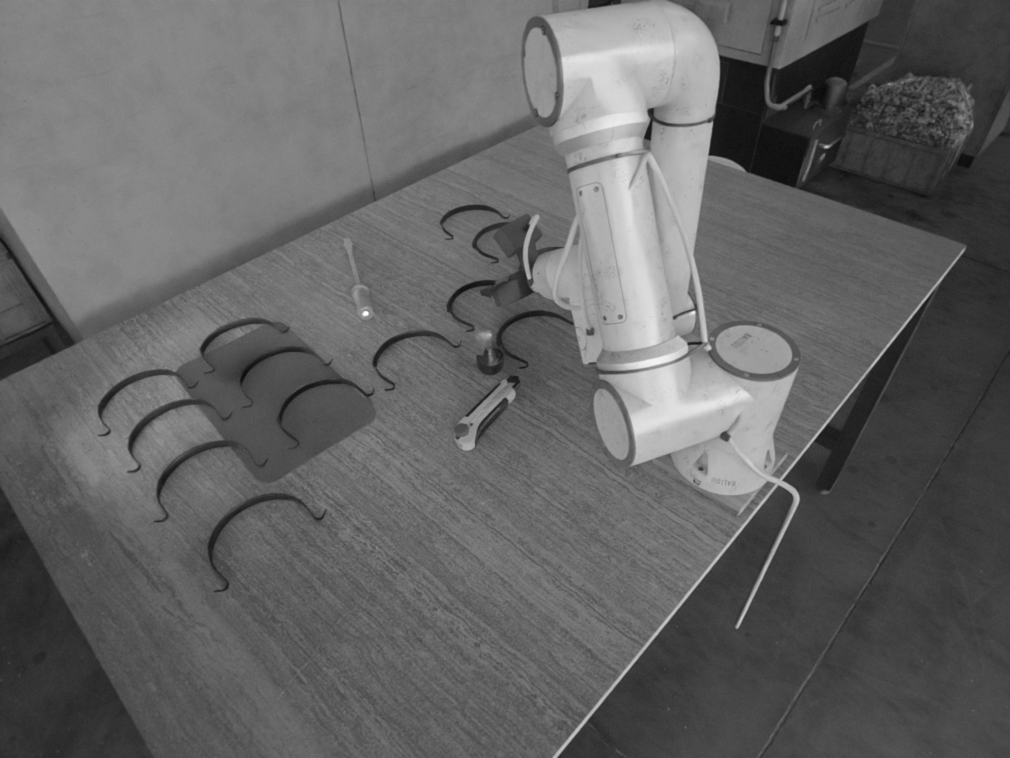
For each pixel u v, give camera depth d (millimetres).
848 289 1279
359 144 1624
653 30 703
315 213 1627
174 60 1232
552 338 1199
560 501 935
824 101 3178
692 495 935
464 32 1687
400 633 800
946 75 3296
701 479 919
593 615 809
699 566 853
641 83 722
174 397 1119
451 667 768
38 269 1243
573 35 682
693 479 930
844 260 1352
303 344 1207
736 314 1233
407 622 810
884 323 1200
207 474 993
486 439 1026
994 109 3229
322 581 855
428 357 1172
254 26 1308
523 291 1086
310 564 874
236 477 987
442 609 821
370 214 1556
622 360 774
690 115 793
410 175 1786
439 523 915
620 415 781
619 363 775
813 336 1180
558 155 1755
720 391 793
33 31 1058
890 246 1385
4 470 1011
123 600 843
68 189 1206
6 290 1526
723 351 823
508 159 1747
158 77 1226
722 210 1516
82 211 1241
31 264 1306
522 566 862
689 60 726
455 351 1182
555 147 758
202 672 772
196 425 1069
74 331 1411
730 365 804
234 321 1245
